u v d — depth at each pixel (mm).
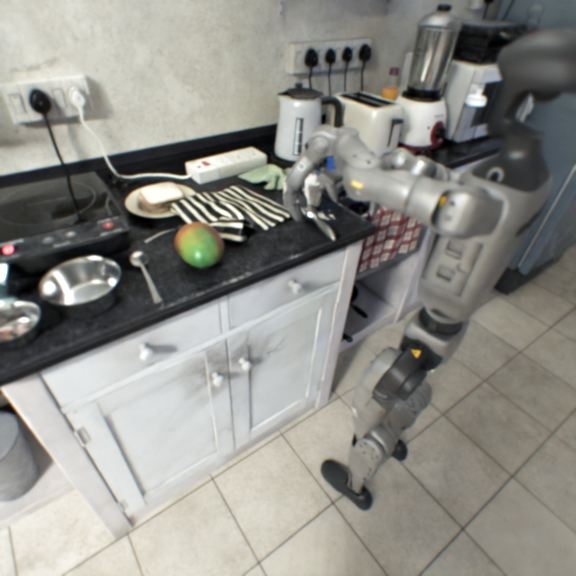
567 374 1737
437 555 1184
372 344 1835
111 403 839
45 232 821
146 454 1041
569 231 2002
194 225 814
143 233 939
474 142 1521
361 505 1260
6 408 1412
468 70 1349
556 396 1644
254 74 1249
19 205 899
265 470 1363
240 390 1124
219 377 978
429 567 1159
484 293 714
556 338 1907
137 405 906
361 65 1435
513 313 2036
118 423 902
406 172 622
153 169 1219
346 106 1234
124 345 767
